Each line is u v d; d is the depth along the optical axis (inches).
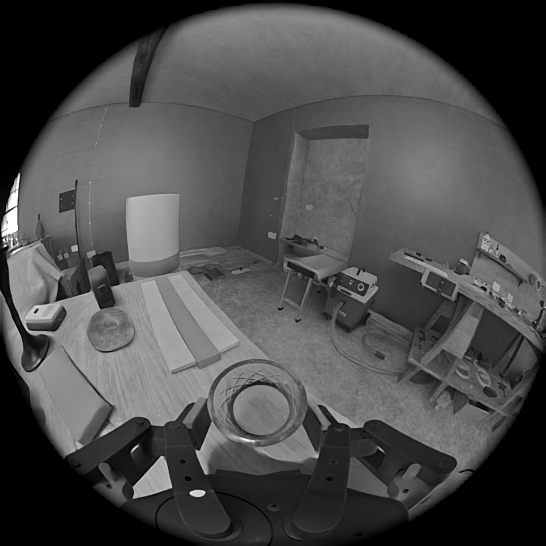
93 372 4.28
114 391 4.16
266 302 72.01
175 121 61.17
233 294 74.10
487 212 23.10
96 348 5.32
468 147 19.02
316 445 2.49
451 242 38.55
